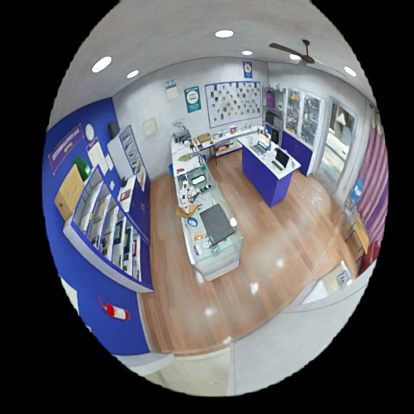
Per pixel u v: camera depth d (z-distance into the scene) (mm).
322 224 1670
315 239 1542
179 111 2809
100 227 824
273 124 3530
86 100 634
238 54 2150
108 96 1463
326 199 2018
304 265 1328
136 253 1513
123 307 738
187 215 1303
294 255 1519
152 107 2442
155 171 3357
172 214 2514
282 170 1751
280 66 2355
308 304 518
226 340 844
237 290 1391
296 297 1025
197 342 832
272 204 2186
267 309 1073
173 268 1713
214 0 270
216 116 3166
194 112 2984
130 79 1538
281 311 939
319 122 1733
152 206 2733
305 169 2577
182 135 2671
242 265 1652
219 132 3584
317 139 2008
